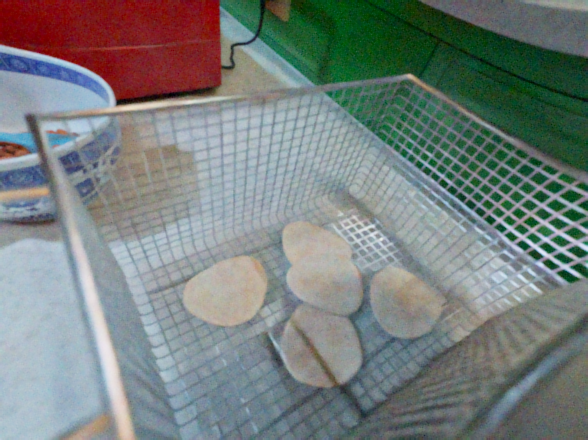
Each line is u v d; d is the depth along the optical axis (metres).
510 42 0.304
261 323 0.267
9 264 0.273
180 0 0.376
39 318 0.248
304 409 0.230
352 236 0.344
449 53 0.348
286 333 0.246
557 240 0.326
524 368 0.107
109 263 0.194
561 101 0.289
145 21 0.374
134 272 0.282
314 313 0.262
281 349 0.247
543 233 0.333
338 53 0.485
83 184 0.271
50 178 0.123
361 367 0.255
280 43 0.601
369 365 0.256
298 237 0.310
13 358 0.231
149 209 0.330
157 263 0.291
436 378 0.179
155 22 0.379
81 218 0.157
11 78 0.320
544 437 0.144
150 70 0.417
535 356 0.110
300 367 0.235
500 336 0.182
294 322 0.252
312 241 0.312
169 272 0.286
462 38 0.333
